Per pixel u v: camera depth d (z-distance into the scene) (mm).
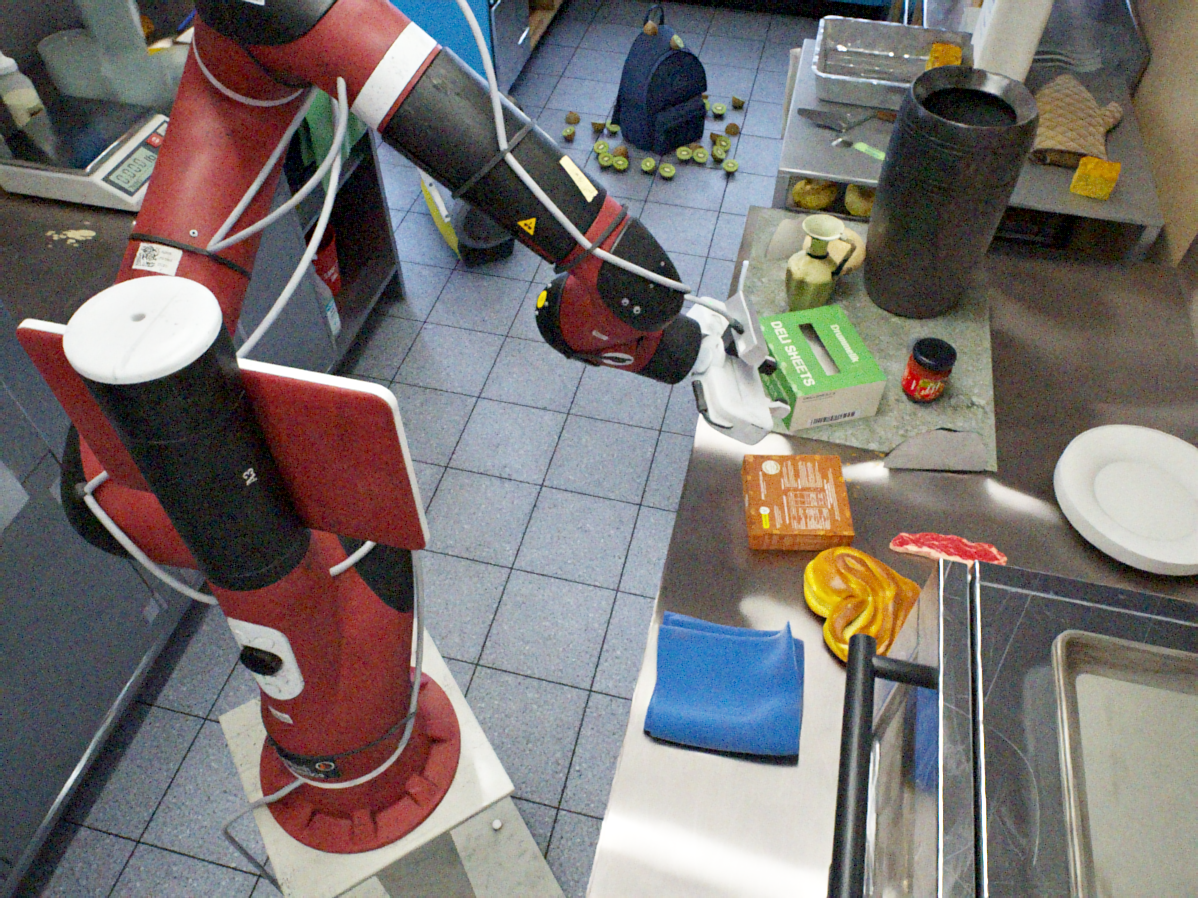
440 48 730
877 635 1029
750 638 1063
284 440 567
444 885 1234
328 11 679
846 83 1708
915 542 1147
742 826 929
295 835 888
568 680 2014
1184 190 1599
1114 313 1450
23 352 1404
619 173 3315
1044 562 1140
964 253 1315
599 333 885
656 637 1069
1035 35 1644
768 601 1102
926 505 1198
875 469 1237
